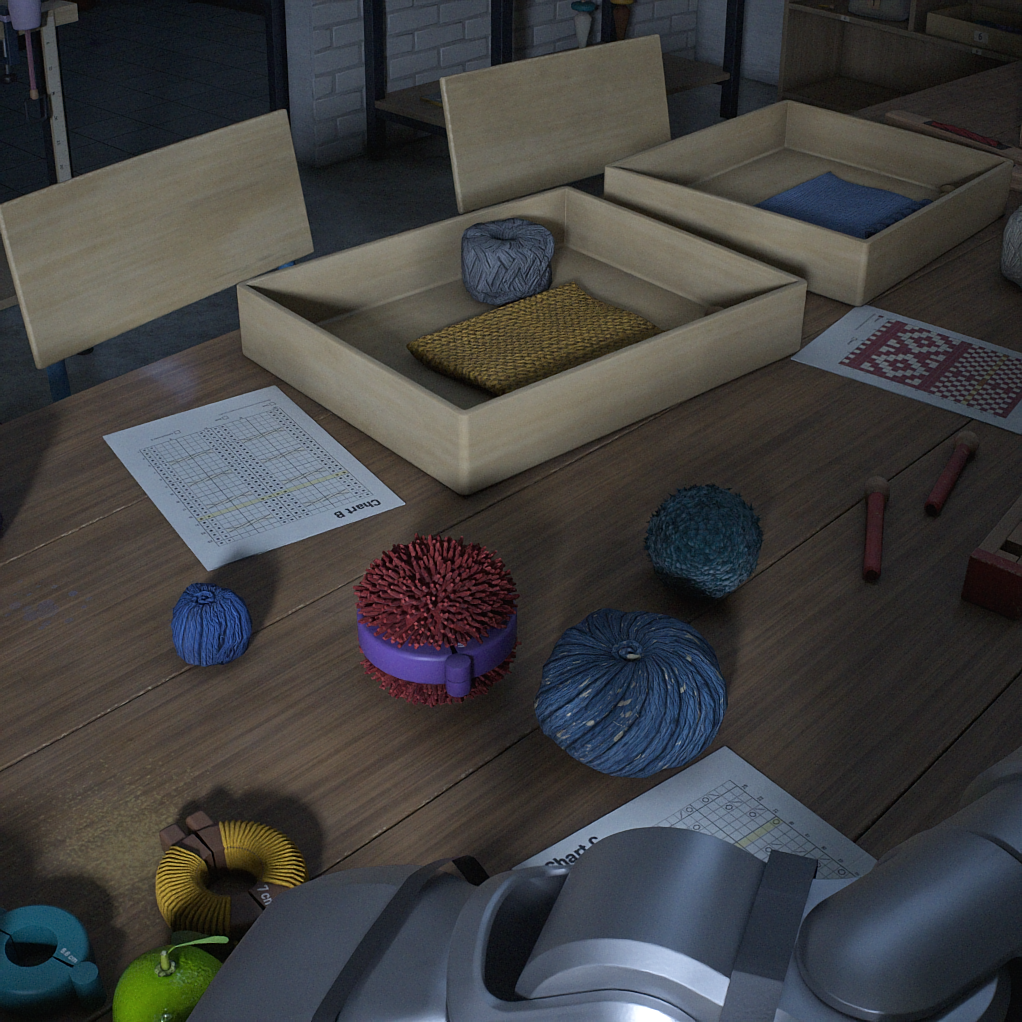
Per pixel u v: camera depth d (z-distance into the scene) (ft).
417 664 2.437
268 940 1.132
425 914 1.058
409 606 2.446
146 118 13.960
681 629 2.444
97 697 2.563
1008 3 12.748
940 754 2.464
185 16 18.204
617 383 3.352
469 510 3.129
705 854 0.950
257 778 2.393
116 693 2.574
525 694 2.599
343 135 12.513
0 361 9.156
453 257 4.123
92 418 3.475
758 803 2.352
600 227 4.257
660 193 4.392
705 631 2.766
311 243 5.100
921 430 3.474
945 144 4.894
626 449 3.365
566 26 14.065
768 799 2.360
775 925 0.892
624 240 4.196
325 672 2.643
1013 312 4.122
